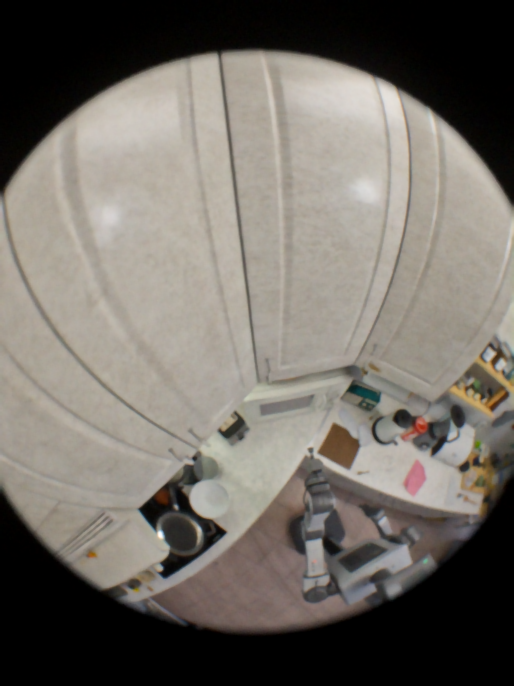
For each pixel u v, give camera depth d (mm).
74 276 94
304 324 408
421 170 104
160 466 300
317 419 884
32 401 70
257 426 896
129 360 182
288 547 751
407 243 248
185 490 633
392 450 645
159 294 186
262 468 722
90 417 145
